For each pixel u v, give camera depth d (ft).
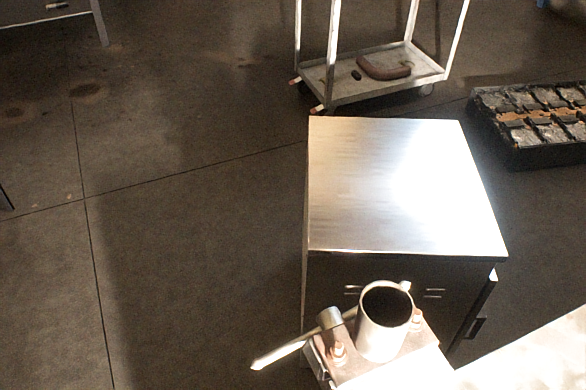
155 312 5.424
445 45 10.250
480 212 3.646
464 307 3.856
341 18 11.103
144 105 8.383
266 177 7.103
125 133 7.795
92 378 4.838
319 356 1.558
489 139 7.845
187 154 7.447
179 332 5.252
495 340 5.258
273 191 6.889
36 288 5.603
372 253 3.357
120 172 7.112
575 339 2.221
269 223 6.438
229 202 6.709
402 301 1.473
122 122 8.010
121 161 7.292
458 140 4.288
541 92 8.158
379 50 9.073
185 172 7.144
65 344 5.100
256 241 6.207
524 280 5.853
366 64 8.400
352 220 3.555
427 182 3.877
